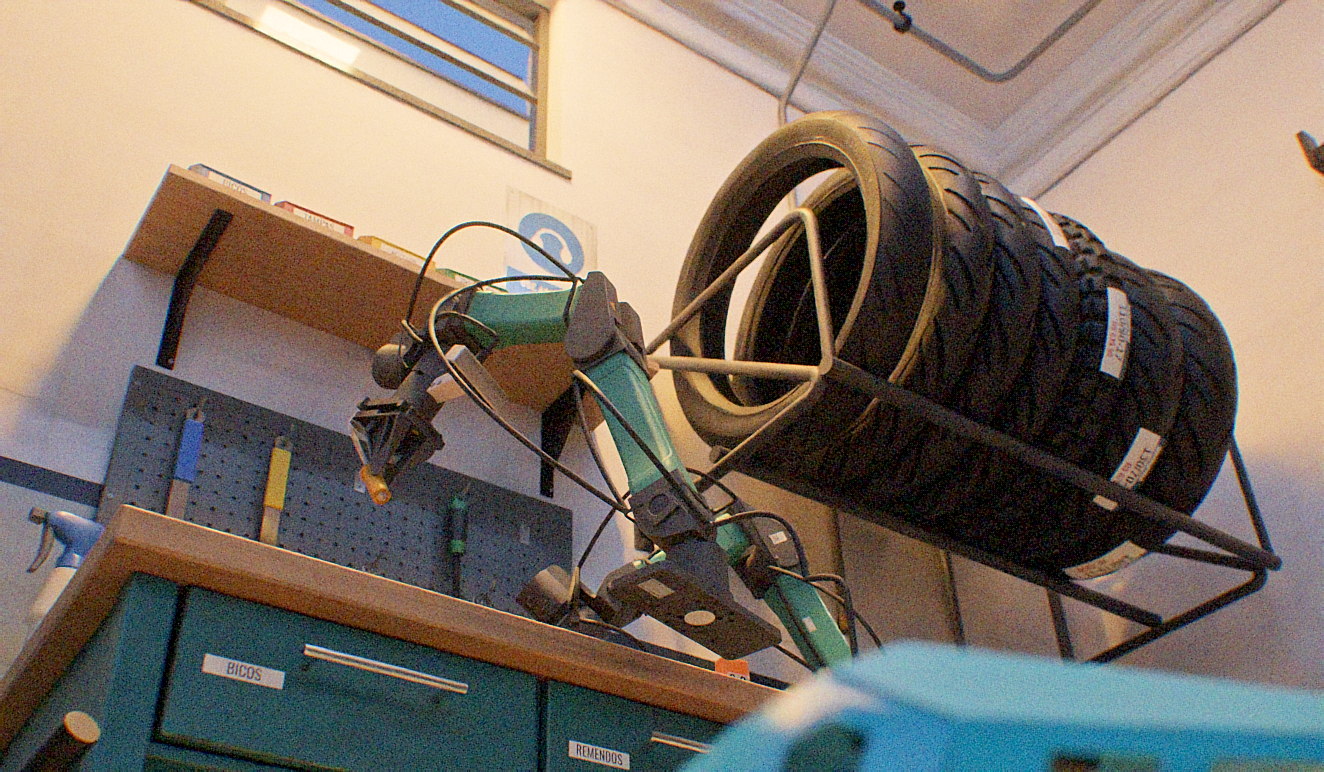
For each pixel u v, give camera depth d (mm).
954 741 339
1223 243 3009
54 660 1275
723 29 3237
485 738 1255
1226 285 2966
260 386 1957
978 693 371
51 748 943
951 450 2142
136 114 2075
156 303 1923
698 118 3010
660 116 2925
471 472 2109
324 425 1989
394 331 2078
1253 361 2844
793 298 2540
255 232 1894
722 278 2295
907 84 3495
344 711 1184
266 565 1170
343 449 1964
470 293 1688
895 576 2602
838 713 356
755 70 3253
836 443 2159
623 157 2768
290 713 1154
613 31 2985
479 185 2461
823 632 1868
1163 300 2356
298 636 1195
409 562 1933
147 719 1084
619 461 2315
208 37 2247
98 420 1778
